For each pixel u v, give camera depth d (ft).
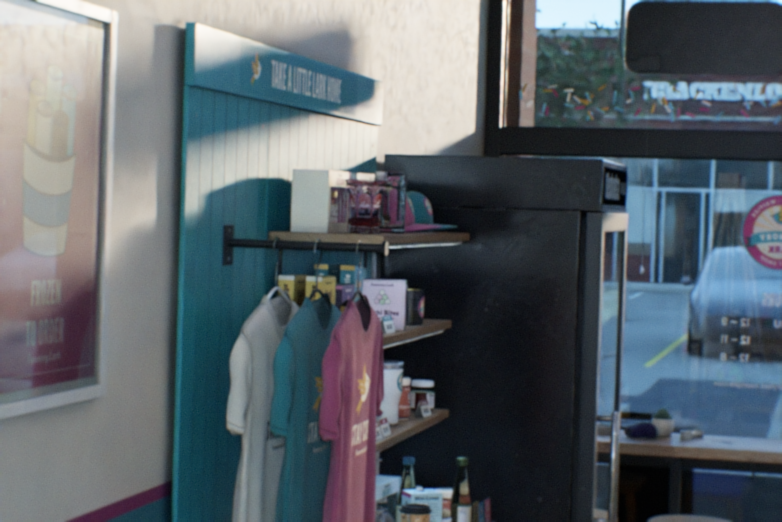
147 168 11.732
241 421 12.222
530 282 17.034
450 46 20.683
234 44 12.922
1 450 9.810
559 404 16.991
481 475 17.186
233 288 13.227
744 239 22.291
